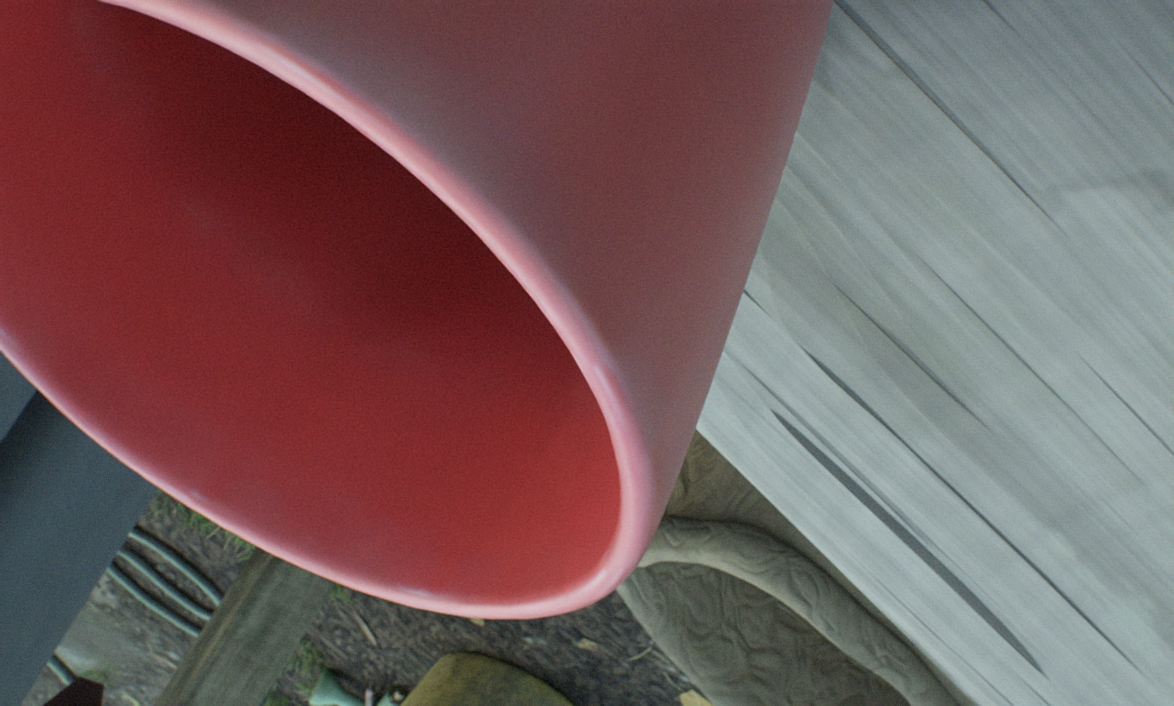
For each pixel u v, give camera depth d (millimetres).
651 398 194
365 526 259
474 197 176
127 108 258
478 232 178
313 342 271
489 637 2669
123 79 255
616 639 2485
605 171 188
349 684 3083
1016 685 400
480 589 245
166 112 263
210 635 2350
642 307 191
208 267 269
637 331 190
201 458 263
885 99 287
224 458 264
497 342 269
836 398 352
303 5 175
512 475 253
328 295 274
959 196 296
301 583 2393
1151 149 267
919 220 303
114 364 261
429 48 178
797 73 232
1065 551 355
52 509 1347
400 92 174
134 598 3261
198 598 3104
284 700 3293
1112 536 346
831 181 305
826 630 1419
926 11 268
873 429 354
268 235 274
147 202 263
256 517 262
